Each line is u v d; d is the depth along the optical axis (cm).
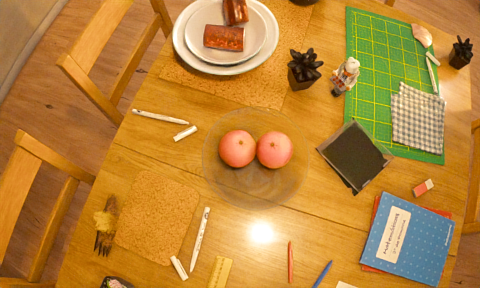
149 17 178.6
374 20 84.2
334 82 68.3
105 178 68.4
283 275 61.0
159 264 61.8
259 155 62.9
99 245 61.6
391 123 72.5
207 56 76.0
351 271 60.8
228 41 73.5
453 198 65.6
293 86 73.3
